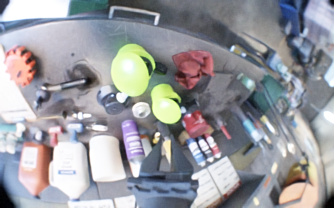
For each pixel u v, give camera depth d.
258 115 1.122
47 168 0.274
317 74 4.544
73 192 0.258
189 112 0.485
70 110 0.289
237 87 0.604
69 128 0.310
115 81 0.207
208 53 0.324
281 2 0.913
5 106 0.110
